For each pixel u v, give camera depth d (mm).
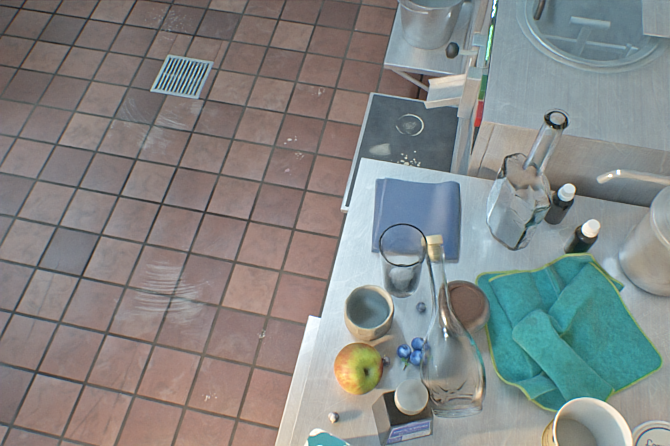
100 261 2028
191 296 1960
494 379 927
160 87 2412
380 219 1055
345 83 2394
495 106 1012
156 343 1887
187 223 2094
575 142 994
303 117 2314
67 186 2180
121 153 2246
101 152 2252
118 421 1771
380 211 1063
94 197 2153
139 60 2475
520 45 1080
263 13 2596
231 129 2292
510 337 956
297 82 2403
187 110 2341
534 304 972
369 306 974
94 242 2064
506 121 997
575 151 1014
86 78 2432
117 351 1875
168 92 2388
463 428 892
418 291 1000
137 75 2435
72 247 2056
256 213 2109
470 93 1262
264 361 1851
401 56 1979
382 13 2583
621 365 931
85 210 2127
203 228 2083
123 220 2105
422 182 1105
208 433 1750
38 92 2400
